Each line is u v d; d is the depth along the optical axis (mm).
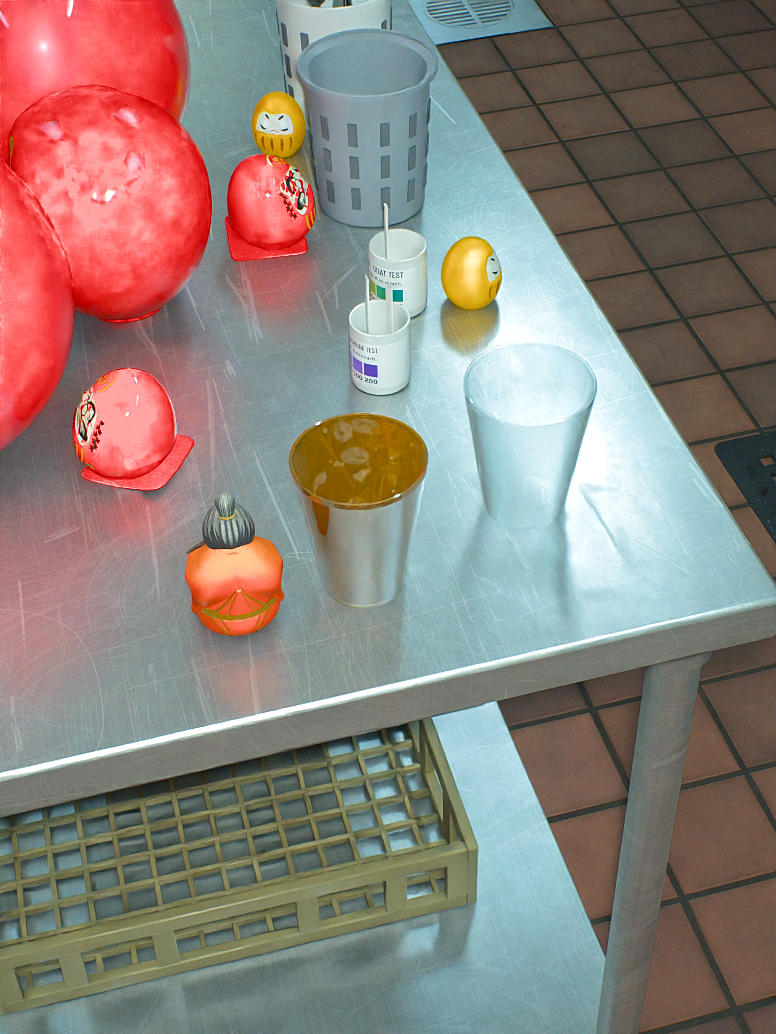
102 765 1007
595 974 1605
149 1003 1592
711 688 2193
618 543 1125
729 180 3113
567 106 3331
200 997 1596
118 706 1028
